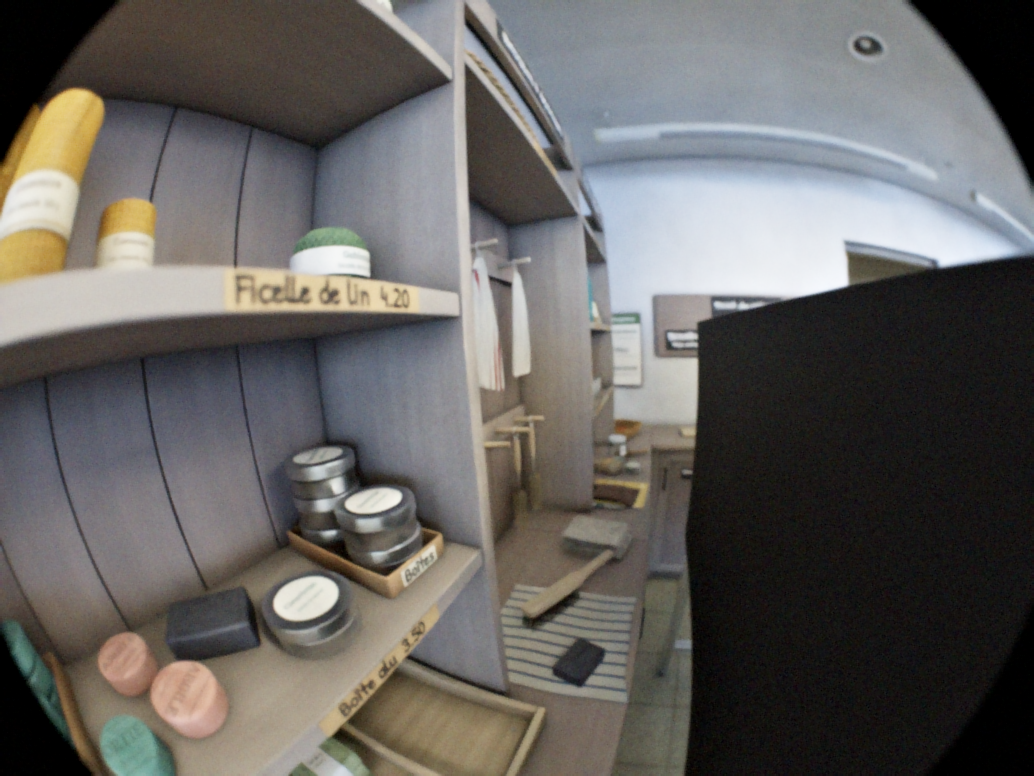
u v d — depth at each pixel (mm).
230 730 95
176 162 174
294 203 332
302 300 155
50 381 93
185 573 209
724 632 386
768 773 105
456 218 294
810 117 861
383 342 349
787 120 966
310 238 251
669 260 1812
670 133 1176
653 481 1696
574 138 1534
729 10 446
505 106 394
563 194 741
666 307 1837
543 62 919
